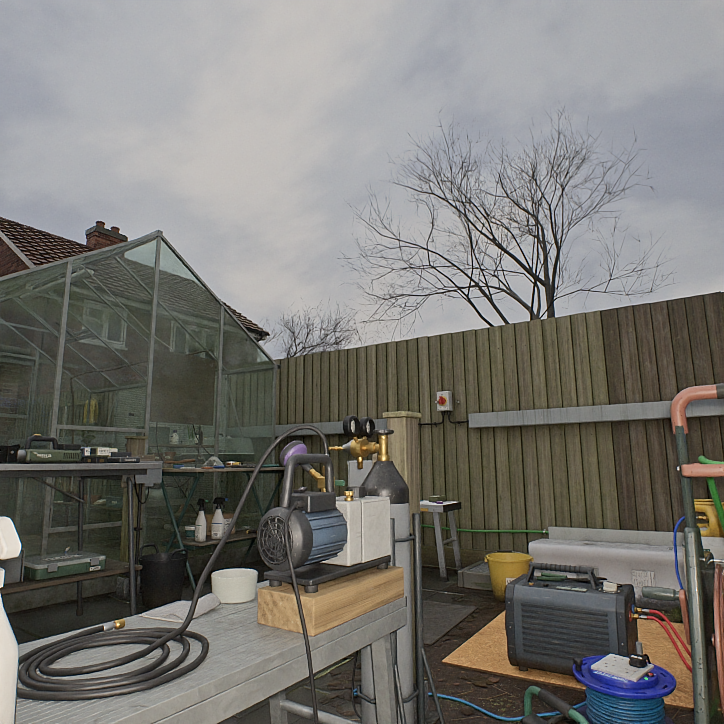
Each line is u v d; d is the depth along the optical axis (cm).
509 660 195.0
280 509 100.2
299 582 98.1
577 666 155.5
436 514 358.7
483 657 209.0
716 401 305.6
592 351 356.8
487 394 394.1
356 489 120.2
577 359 361.7
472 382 402.4
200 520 333.8
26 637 234.9
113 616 270.5
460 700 172.1
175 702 68.4
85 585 308.4
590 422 347.8
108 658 81.6
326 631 95.6
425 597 307.4
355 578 109.4
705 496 307.2
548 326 376.1
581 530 333.1
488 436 389.0
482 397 396.5
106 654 83.2
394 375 442.3
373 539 115.8
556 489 356.7
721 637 112.8
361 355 464.8
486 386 395.6
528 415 367.6
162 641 85.1
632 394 338.6
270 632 95.0
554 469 359.5
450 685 186.0
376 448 149.9
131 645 87.7
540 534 357.3
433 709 167.8
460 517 392.2
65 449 233.6
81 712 63.4
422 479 414.4
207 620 102.2
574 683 181.9
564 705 110.0
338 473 459.8
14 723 55.0
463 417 402.0
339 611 99.3
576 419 349.1
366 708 133.4
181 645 88.0
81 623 257.7
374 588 109.8
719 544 215.8
